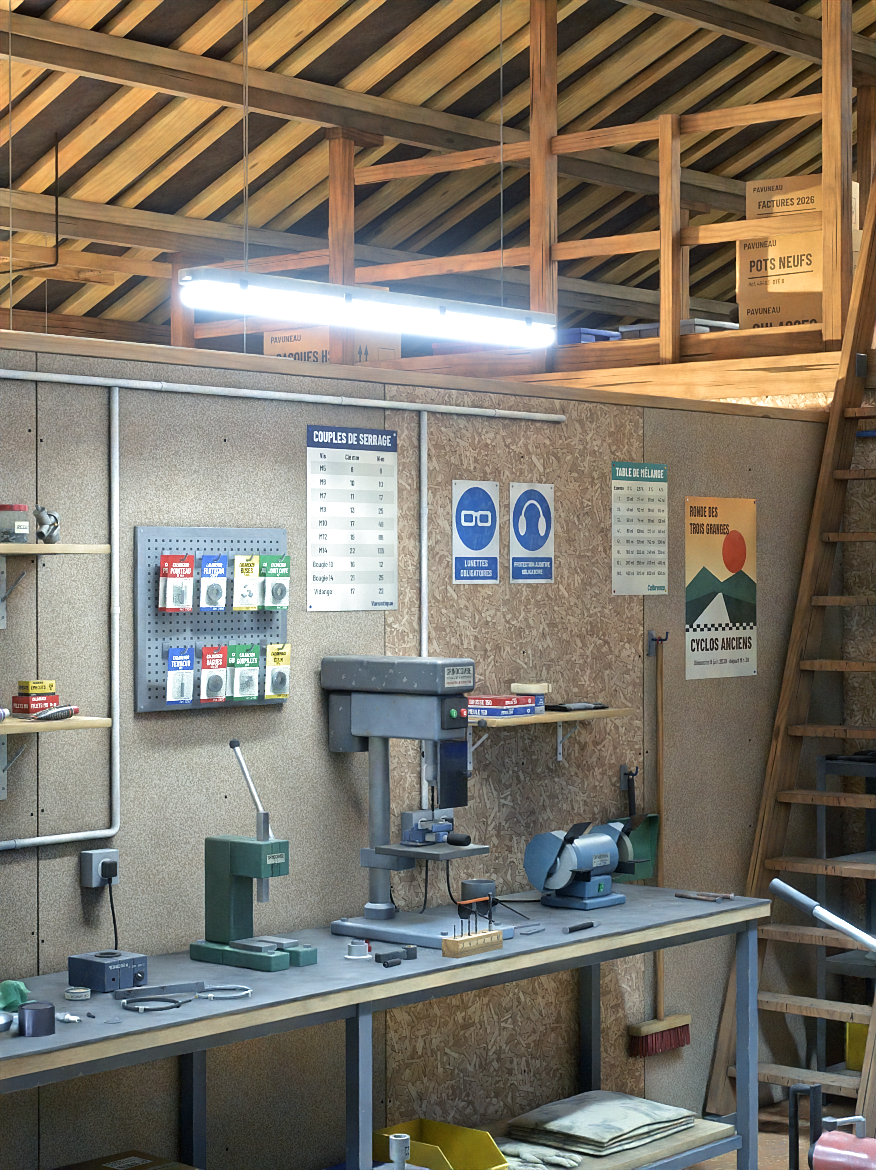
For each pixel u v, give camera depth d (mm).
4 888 5276
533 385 6764
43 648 5362
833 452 7847
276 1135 5952
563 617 6876
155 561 5606
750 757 7655
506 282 12222
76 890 5439
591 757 6983
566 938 5870
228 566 5792
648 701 7210
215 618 5760
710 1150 6410
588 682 6971
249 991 5071
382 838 5976
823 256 8180
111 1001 5024
